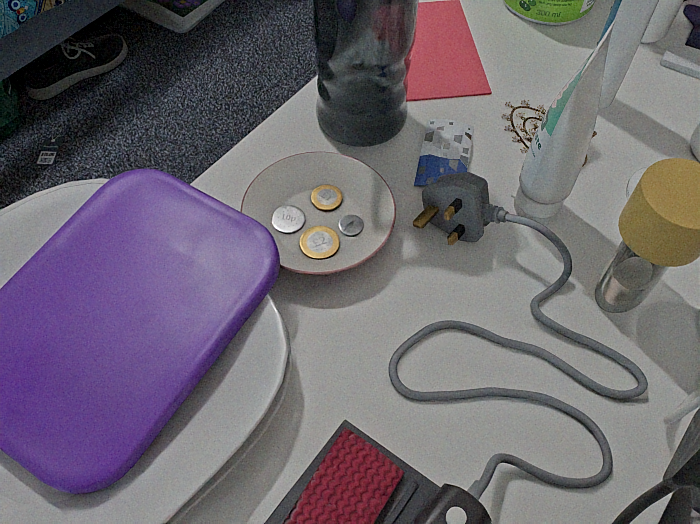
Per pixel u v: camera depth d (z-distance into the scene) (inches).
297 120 21.82
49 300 16.43
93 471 14.31
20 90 65.39
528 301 18.28
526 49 23.86
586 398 16.79
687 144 21.50
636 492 15.56
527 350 17.33
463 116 22.03
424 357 17.33
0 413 15.11
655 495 12.46
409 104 22.29
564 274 18.31
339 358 17.28
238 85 66.30
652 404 16.73
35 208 18.33
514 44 24.00
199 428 15.20
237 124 63.47
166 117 63.67
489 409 16.60
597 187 20.48
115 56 66.59
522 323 17.91
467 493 14.08
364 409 16.55
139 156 61.04
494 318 17.98
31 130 62.60
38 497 14.73
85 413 14.96
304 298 18.23
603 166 20.94
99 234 17.33
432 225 19.62
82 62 64.99
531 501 15.42
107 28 70.68
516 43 24.03
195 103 64.85
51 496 14.73
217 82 66.37
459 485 15.59
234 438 14.68
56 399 15.15
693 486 10.24
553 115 16.21
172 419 15.64
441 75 22.93
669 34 24.42
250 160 20.86
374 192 19.31
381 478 15.31
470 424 16.38
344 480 15.27
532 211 19.22
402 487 15.46
